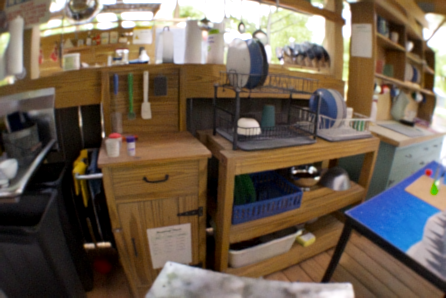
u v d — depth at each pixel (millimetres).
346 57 46473
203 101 1590
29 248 608
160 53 1356
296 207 1350
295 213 1309
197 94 1399
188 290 454
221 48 1450
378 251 1542
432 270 441
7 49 829
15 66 863
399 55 1746
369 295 1135
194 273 505
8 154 842
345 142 1309
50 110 1059
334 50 1722
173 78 1296
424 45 1963
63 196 976
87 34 3088
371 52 1496
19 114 938
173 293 442
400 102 2096
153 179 1026
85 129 1356
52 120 1078
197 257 1257
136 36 3403
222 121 1685
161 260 1176
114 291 1227
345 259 1529
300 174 1817
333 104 1305
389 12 1419
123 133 1286
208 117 1638
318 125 1375
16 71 878
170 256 1188
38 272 648
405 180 1093
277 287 462
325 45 1804
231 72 1107
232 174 1056
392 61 1848
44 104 1048
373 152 1481
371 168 1509
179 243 1181
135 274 1148
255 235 1235
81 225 1519
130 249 1089
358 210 852
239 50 1040
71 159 1370
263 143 1211
